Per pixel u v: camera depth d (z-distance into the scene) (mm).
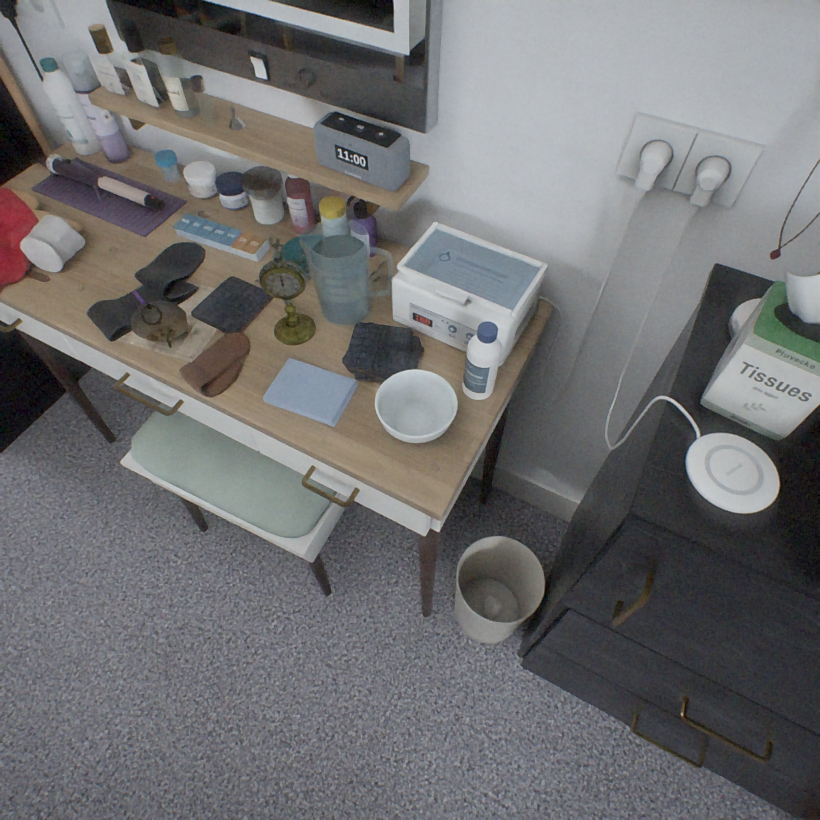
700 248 814
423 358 921
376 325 935
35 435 1710
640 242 852
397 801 1215
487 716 1304
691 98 680
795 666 687
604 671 1041
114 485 1620
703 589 657
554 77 737
